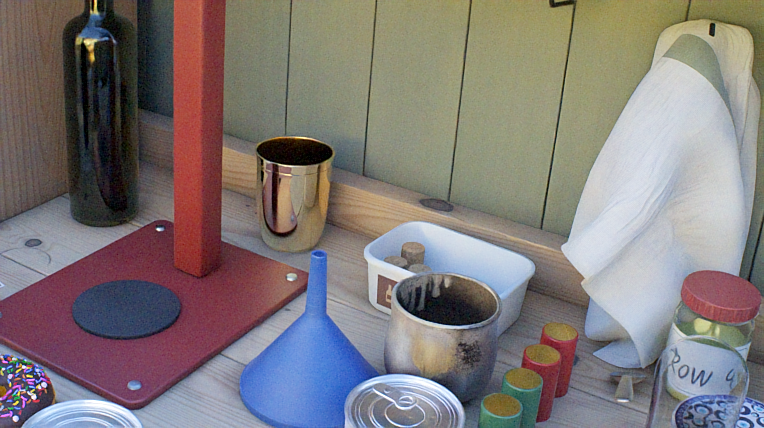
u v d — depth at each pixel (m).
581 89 0.913
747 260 0.876
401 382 0.734
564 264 0.939
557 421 0.771
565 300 0.950
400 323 0.757
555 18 0.905
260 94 1.113
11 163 1.008
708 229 0.796
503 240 0.966
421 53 0.990
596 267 0.759
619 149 0.782
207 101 0.864
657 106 0.769
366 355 0.843
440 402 0.715
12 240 0.983
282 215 0.977
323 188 0.981
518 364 0.844
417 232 0.967
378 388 0.723
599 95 0.905
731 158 0.772
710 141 0.765
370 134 1.052
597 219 0.764
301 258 0.995
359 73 1.036
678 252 0.822
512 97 0.953
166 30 1.158
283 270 0.953
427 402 0.714
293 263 0.984
